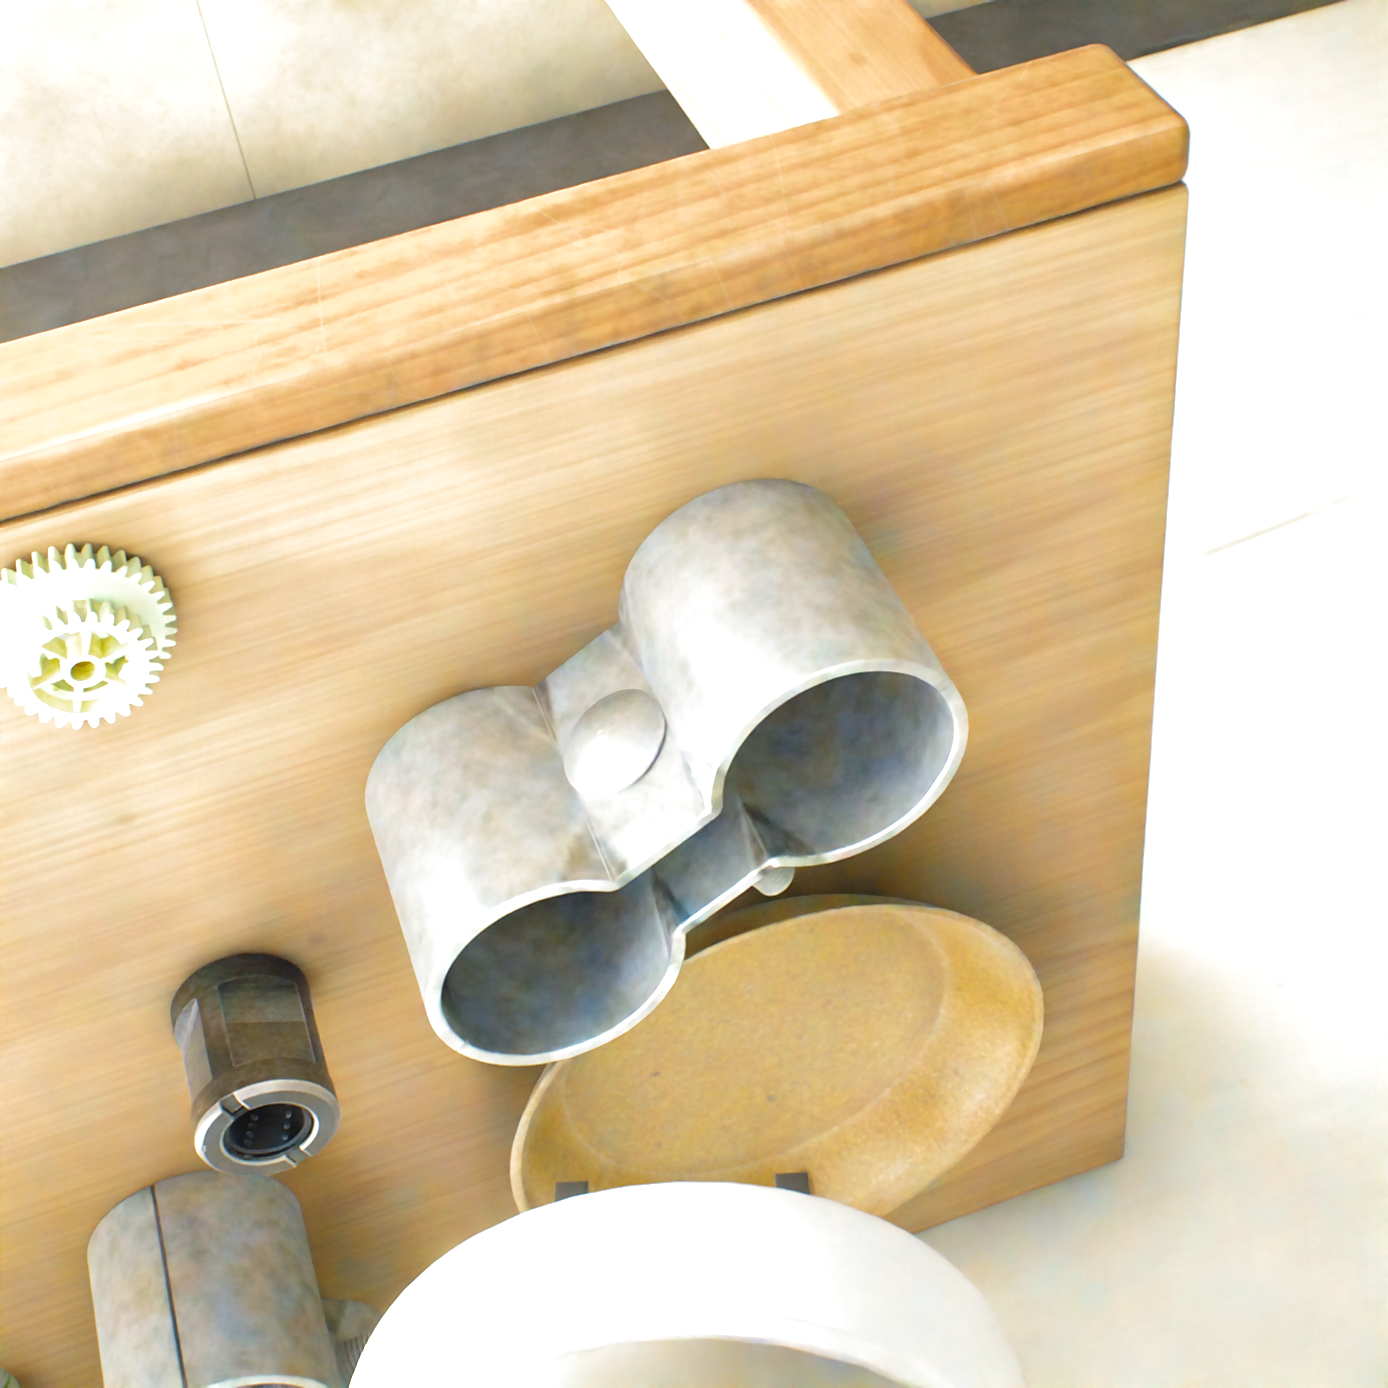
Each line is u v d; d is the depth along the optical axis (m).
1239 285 0.998
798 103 0.489
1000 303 0.417
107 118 1.097
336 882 0.464
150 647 0.386
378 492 0.398
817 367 0.413
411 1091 0.522
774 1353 0.170
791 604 0.396
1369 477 0.888
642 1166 0.569
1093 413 0.445
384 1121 0.527
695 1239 0.211
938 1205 0.643
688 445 0.415
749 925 0.487
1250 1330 0.619
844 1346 0.174
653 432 0.410
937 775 0.414
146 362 0.383
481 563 0.418
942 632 0.474
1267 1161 0.659
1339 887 0.733
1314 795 0.765
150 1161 0.507
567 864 0.402
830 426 0.424
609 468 0.412
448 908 0.404
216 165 1.134
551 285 0.386
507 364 0.388
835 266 0.397
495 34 1.136
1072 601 0.482
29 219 1.120
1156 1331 0.622
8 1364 0.543
